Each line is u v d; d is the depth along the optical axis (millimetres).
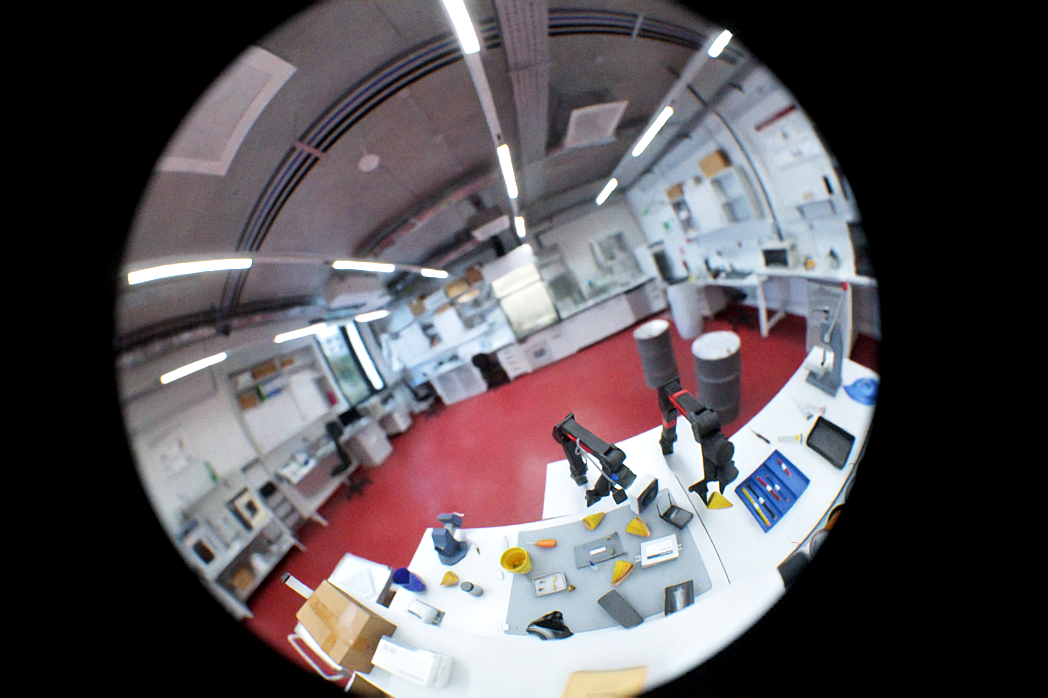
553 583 390
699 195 1920
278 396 2542
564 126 1515
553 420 2879
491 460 2620
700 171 1760
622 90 1266
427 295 5991
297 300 3177
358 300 3528
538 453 2360
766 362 1172
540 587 389
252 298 1991
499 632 240
